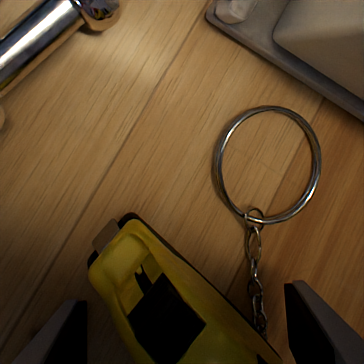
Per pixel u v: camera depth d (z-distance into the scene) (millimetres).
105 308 122
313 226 139
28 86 120
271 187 136
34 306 118
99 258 112
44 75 121
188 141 130
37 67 121
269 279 134
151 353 88
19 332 117
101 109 125
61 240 120
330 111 142
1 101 118
